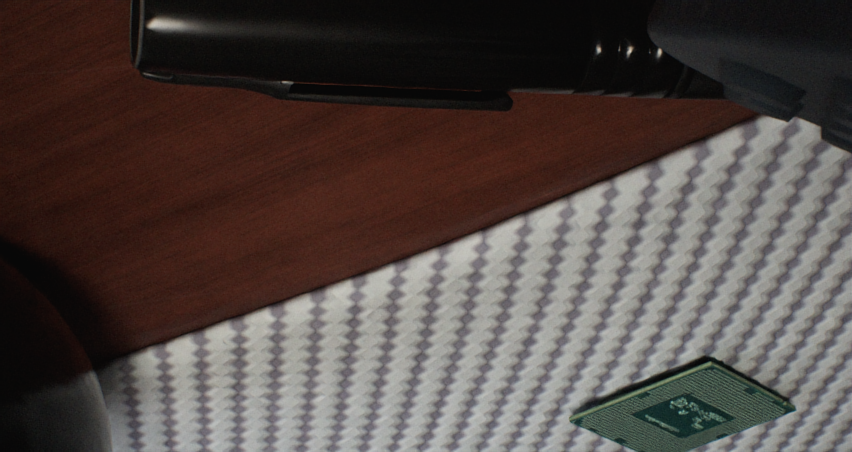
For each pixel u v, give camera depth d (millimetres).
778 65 53
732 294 355
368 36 247
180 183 303
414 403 387
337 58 247
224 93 280
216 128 289
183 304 341
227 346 354
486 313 352
